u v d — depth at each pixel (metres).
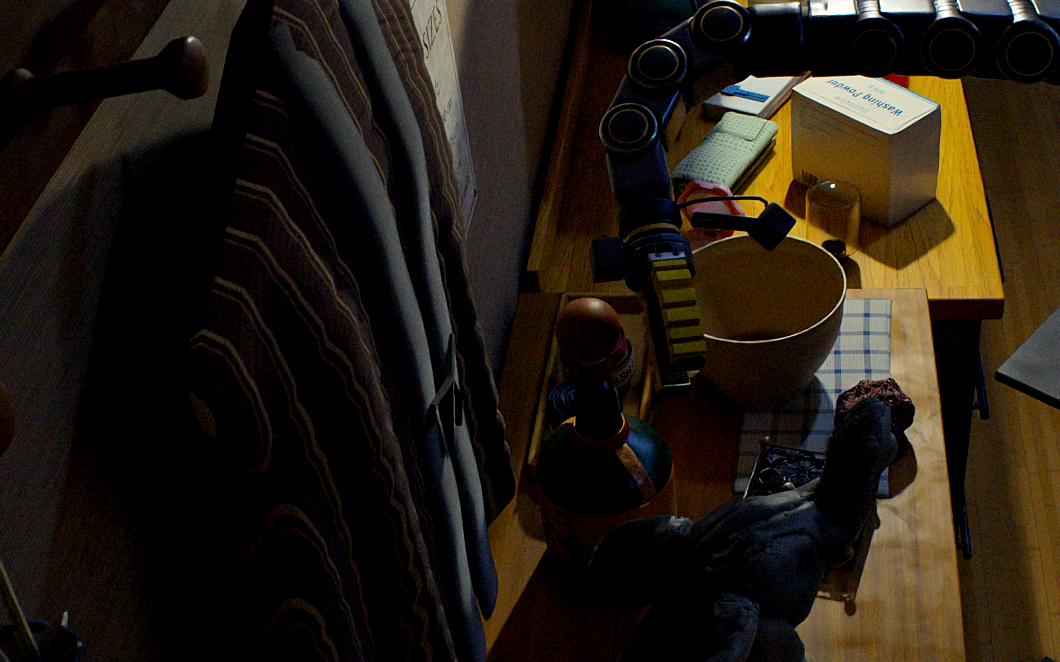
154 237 0.675
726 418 1.353
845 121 1.592
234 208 0.607
